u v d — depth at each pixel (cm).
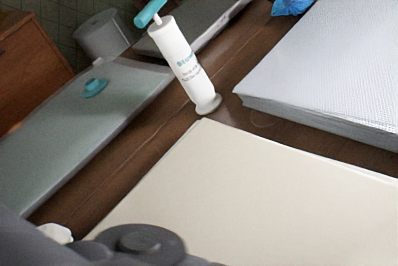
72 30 305.3
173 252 7.4
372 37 91.7
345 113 78.0
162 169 91.6
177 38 99.9
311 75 90.8
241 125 96.4
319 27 103.8
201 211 77.7
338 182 69.7
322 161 74.5
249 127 94.7
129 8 327.8
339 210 65.7
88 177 106.7
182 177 86.9
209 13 140.1
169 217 80.0
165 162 93.0
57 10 299.8
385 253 57.7
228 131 91.8
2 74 236.7
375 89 79.3
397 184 64.9
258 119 95.5
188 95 106.1
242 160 83.2
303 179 73.3
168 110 114.4
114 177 102.0
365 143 77.4
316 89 86.6
